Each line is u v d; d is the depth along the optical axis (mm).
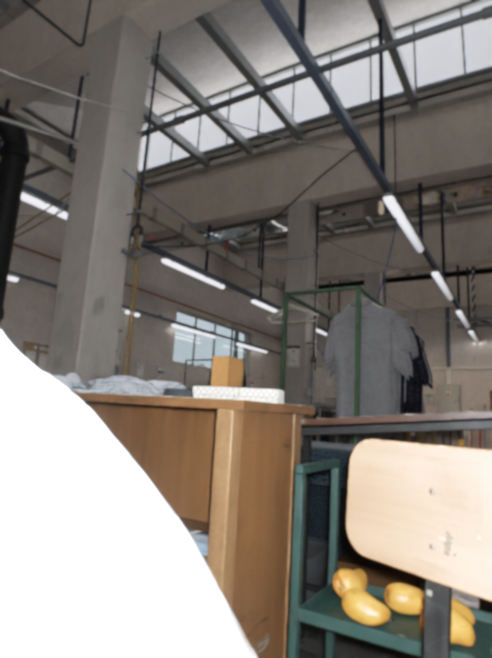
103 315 3258
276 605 1301
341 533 2596
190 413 1699
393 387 3231
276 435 1349
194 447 1661
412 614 1032
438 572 666
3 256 3360
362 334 3220
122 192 3469
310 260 6459
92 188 3326
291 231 6613
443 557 664
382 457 782
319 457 2108
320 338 13966
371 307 3218
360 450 823
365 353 3182
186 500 1636
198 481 1625
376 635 911
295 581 1019
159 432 1760
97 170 3336
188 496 1635
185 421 1704
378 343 3148
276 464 1340
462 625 900
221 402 1154
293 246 6548
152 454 1758
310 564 2182
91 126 3488
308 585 2072
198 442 1656
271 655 1263
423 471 714
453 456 677
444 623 657
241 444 1186
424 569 685
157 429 1768
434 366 12092
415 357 3525
